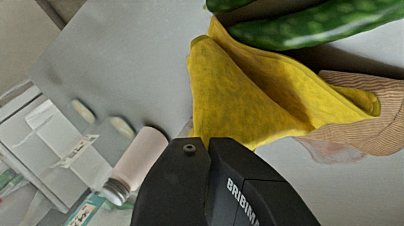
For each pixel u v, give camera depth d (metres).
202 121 0.156
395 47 0.188
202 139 0.149
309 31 0.183
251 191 0.102
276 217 0.089
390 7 0.151
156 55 0.325
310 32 0.183
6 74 1.636
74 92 0.512
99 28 0.354
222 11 0.216
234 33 0.222
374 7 0.155
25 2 1.853
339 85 0.206
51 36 1.895
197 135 0.151
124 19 0.318
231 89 0.184
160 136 0.416
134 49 0.341
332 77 0.209
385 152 0.234
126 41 0.340
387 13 0.153
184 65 0.310
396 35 0.183
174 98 0.357
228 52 0.240
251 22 0.221
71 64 0.453
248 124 0.177
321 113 0.219
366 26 0.164
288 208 0.093
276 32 0.198
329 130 0.250
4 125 1.038
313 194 0.322
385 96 0.192
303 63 0.231
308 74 0.208
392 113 0.200
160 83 0.354
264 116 0.191
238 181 0.110
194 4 0.254
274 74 0.229
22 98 1.108
